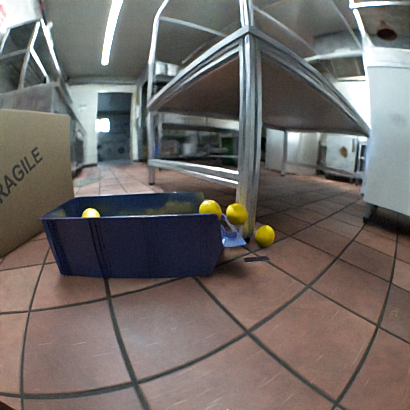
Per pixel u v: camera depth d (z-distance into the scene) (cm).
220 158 627.2
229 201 108.1
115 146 771.8
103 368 17.7
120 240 36.6
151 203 55.0
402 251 44.6
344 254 49.4
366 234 62.5
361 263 43.2
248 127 47.6
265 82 77.0
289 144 259.0
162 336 25.9
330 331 24.0
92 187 149.3
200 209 49.5
